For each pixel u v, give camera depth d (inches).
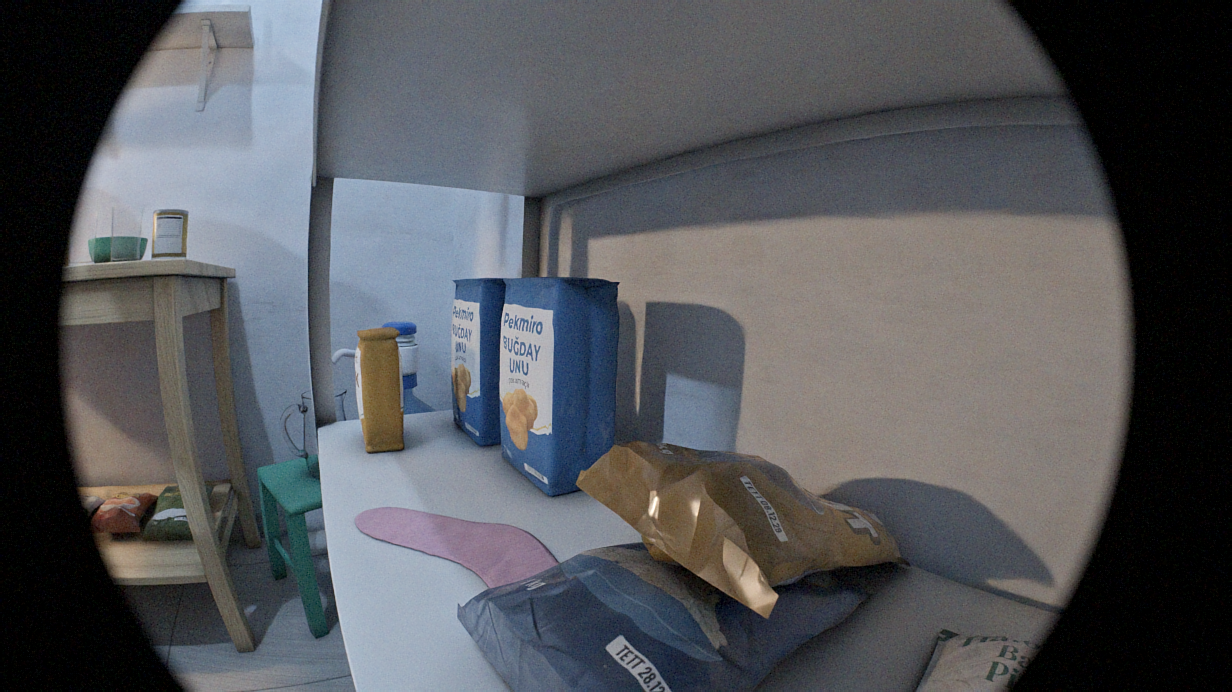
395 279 44.76
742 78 10.42
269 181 35.29
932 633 7.60
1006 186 8.70
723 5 7.21
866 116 11.23
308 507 26.99
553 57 9.95
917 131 10.02
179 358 19.78
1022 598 7.95
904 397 11.91
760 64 9.49
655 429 21.80
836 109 11.35
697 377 19.36
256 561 33.53
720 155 16.26
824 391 14.33
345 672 23.57
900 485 11.93
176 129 28.05
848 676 6.98
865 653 7.55
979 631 7.09
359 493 14.91
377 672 7.00
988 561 9.17
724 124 14.00
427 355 47.99
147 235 28.27
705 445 19.09
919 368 11.49
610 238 24.08
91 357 25.39
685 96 12.02
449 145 17.11
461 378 22.07
